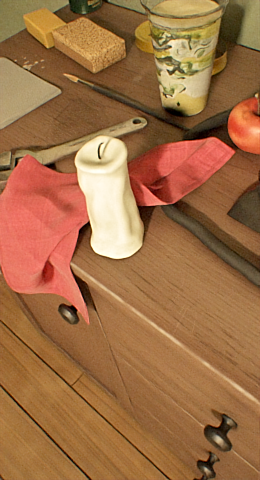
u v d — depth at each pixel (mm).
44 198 438
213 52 469
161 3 473
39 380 1187
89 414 1121
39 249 422
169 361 450
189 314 364
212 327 355
